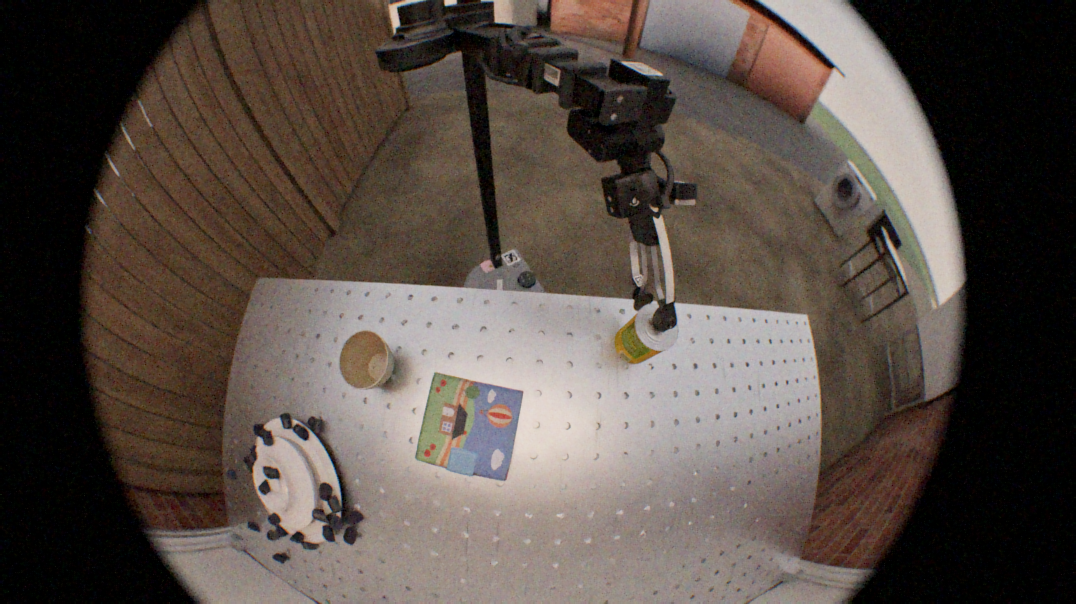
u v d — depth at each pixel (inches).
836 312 49.84
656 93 7.04
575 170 65.19
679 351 18.43
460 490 14.59
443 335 18.83
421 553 12.36
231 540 7.45
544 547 12.96
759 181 71.62
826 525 11.63
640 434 16.10
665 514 13.53
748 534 11.52
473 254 54.10
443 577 11.61
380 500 13.83
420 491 14.38
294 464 12.25
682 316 19.58
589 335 18.95
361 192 62.68
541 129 73.41
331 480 13.35
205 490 13.01
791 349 18.18
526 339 18.80
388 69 11.01
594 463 15.40
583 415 16.73
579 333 19.01
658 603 9.91
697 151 74.31
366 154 63.92
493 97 83.67
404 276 52.01
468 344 18.60
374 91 57.59
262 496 9.94
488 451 14.90
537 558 12.59
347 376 15.22
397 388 17.19
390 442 15.64
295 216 42.04
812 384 16.51
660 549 12.32
